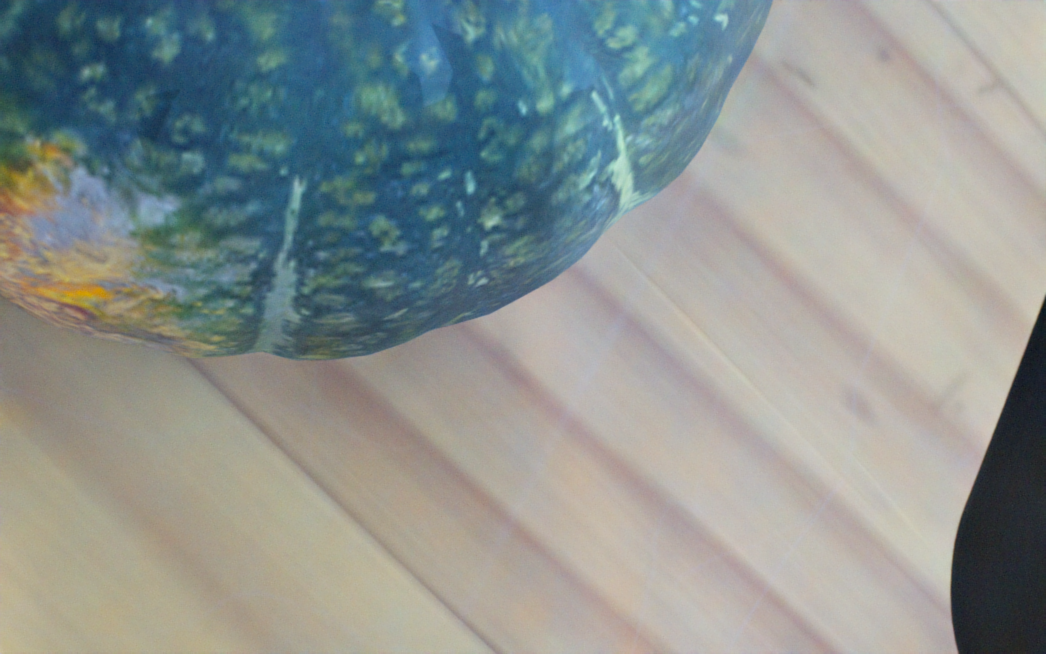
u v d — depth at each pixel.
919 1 0.167
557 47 0.112
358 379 0.158
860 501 0.169
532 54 0.111
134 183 0.108
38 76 0.104
